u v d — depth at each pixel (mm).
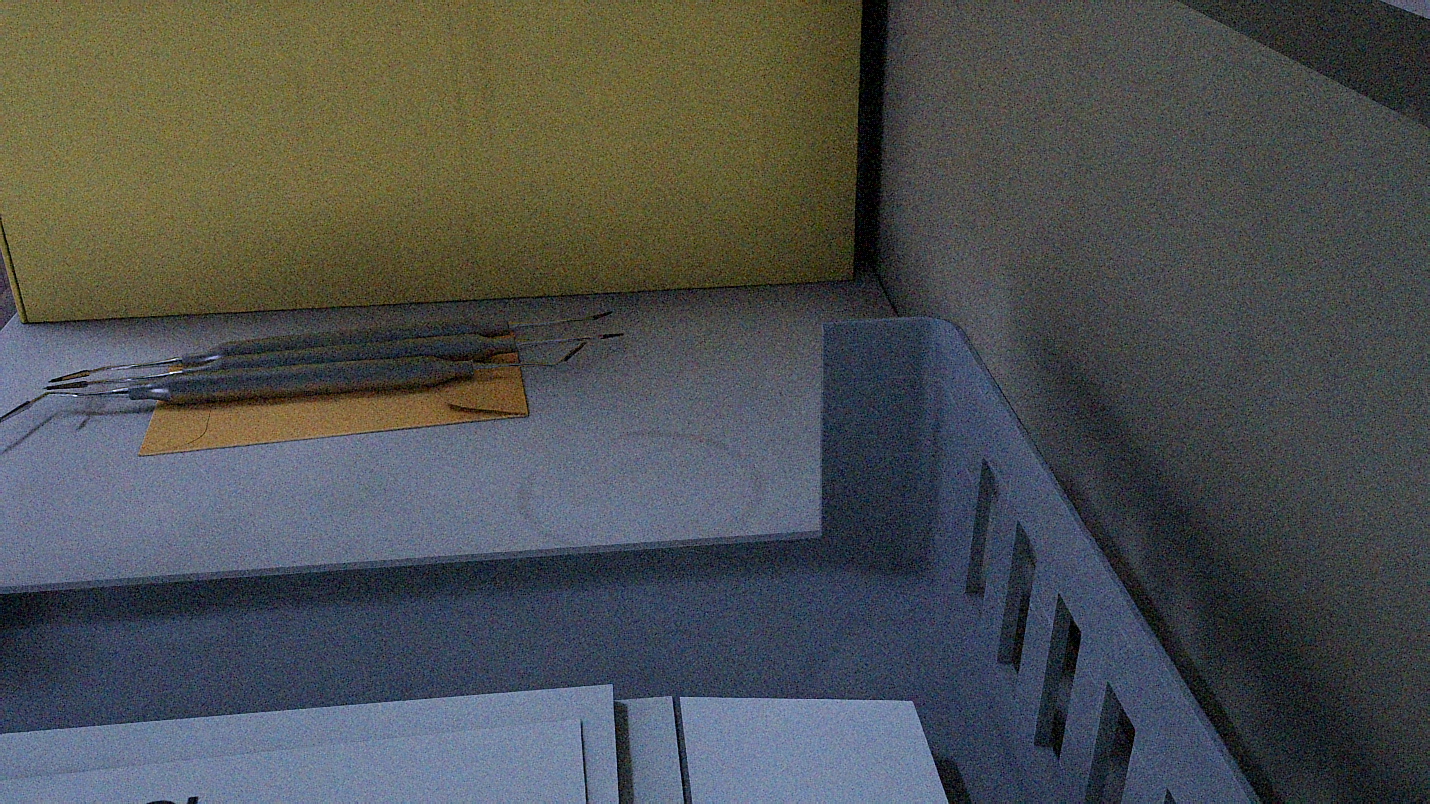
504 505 369
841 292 493
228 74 449
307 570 322
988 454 280
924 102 424
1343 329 195
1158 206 255
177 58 445
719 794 264
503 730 275
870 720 270
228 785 263
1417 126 175
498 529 358
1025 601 327
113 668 304
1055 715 291
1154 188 256
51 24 437
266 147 460
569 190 477
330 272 482
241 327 475
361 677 300
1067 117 300
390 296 488
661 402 420
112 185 461
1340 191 194
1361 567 194
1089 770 229
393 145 464
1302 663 212
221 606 321
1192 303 243
